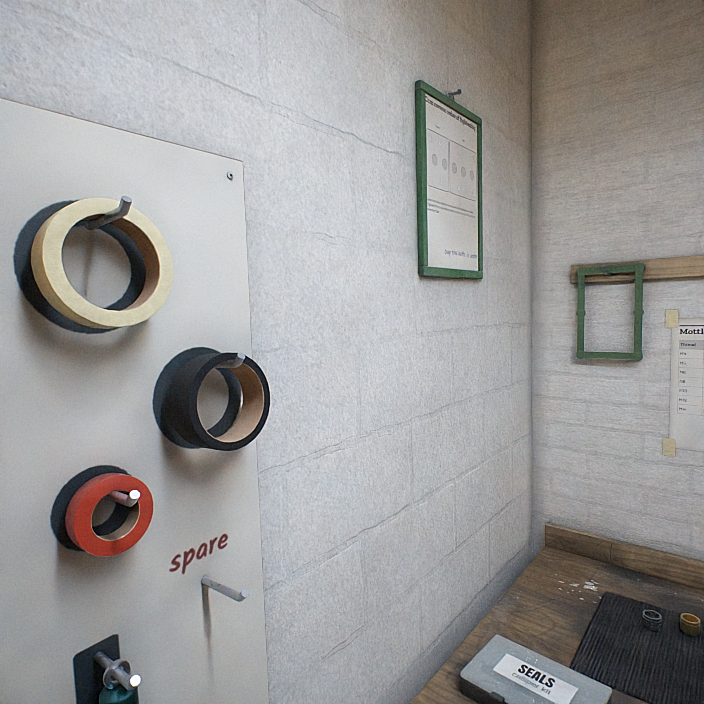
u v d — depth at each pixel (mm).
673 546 1140
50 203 395
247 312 551
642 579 1142
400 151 810
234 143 555
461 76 964
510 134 1158
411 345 852
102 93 443
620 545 1195
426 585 916
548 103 1234
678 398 1107
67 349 408
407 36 816
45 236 358
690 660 876
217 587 497
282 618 634
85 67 432
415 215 850
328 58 670
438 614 955
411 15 823
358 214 730
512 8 1146
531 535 1349
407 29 815
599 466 1229
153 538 472
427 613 922
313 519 674
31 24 399
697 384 1082
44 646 401
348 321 719
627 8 1109
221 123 541
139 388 457
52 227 361
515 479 1246
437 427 931
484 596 1120
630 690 813
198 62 517
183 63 504
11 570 382
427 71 867
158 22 482
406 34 813
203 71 522
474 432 1055
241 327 545
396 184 803
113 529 442
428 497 912
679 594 1080
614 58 1134
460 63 959
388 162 785
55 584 406
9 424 378
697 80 1039
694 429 1093
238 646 555
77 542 389
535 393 1317
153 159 461
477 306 1048
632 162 1128
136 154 448
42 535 398
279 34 602
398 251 813
